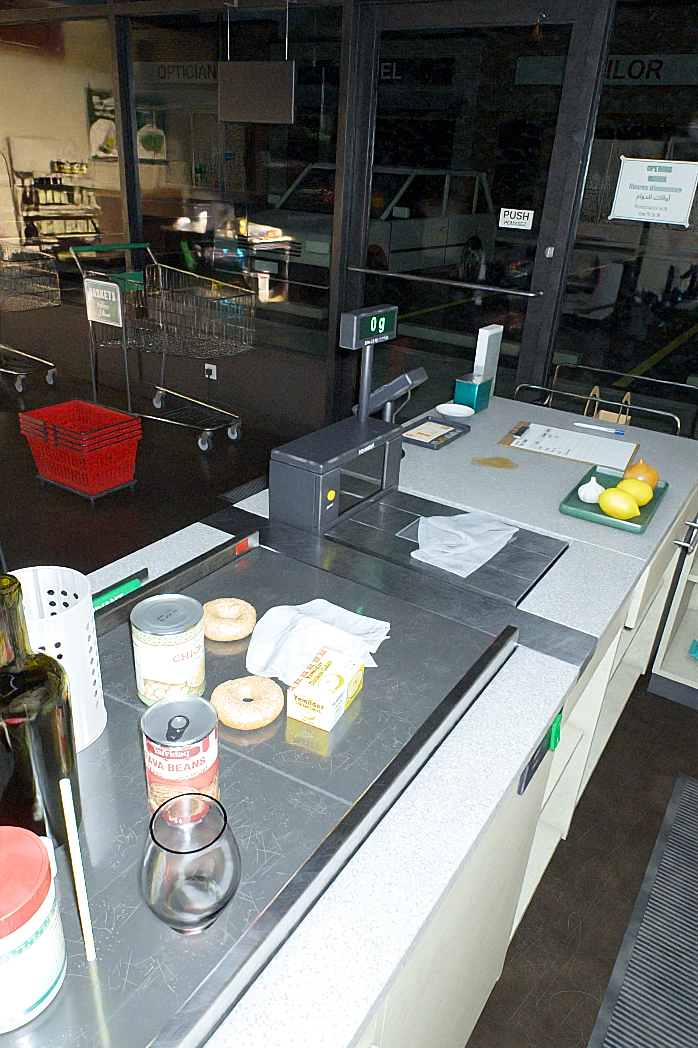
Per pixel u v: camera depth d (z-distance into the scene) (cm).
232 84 363.9
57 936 57.7
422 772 83.0
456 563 127.6
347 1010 59.2
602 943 157.7
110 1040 56.1
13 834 57.7
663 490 162.5
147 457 392.6
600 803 193.2
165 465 384.1
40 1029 56.5
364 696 94.3
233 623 102.7
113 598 107.4
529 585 122.7
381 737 87.7
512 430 195.1
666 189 288.5
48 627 74.4
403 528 139.2
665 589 215.1
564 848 179.5
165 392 477.3
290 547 129.4
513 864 112.9
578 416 211.4
